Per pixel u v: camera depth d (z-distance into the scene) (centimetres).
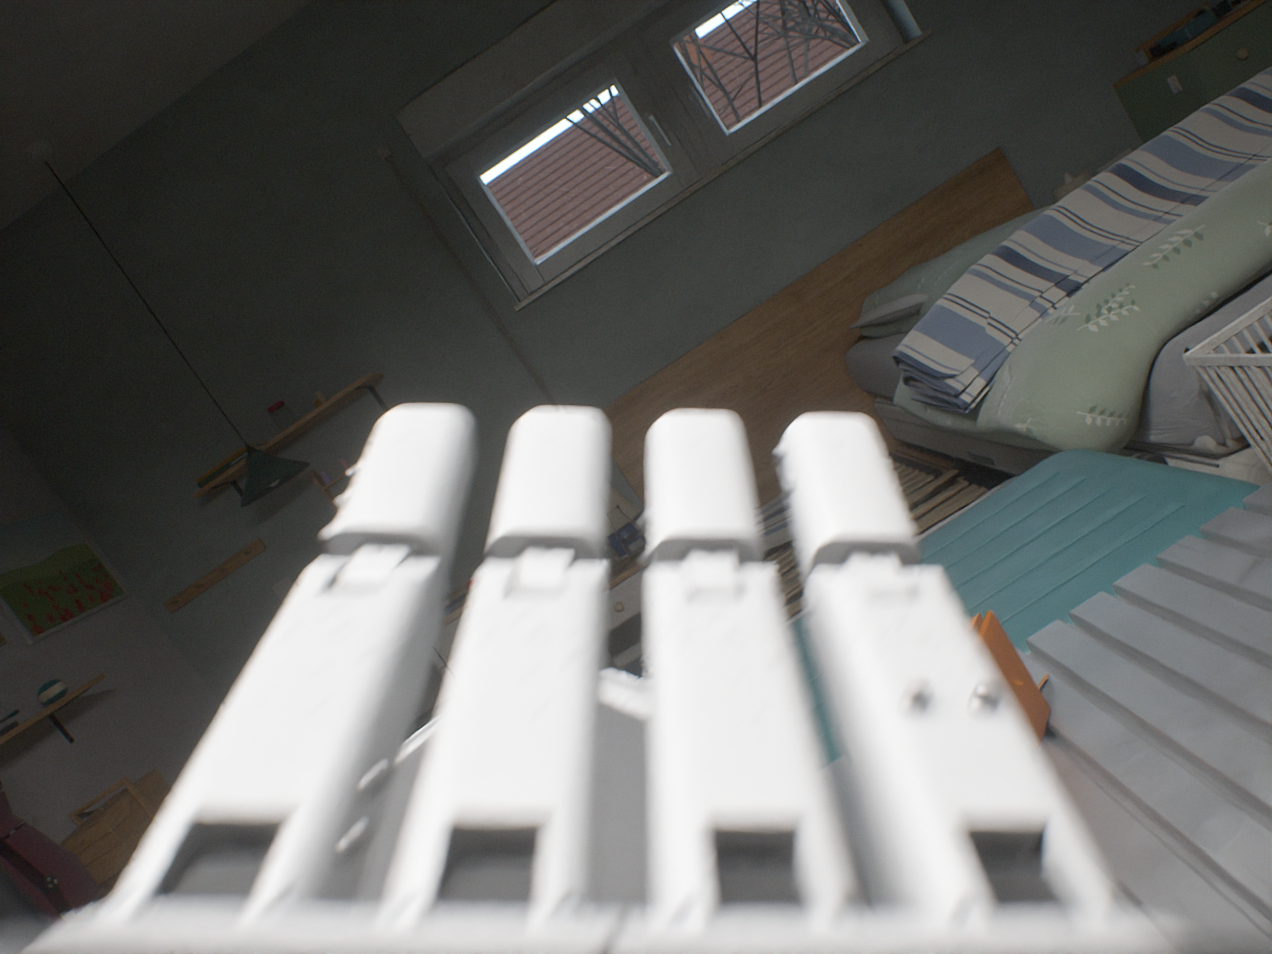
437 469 11.4
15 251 316.2
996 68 318.2
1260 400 114.3
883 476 11.6
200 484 312.9
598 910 27.7
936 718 7.8
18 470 319.2
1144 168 176.5
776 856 7.0
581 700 8.0
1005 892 6.4
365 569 10.0
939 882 6.4
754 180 321.9
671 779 7.2
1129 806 49.3
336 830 6.8
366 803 7.5
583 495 11.1
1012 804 7.0
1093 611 66.2
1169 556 66.5
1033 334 157.7
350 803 7.1
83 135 293.9
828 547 10.7
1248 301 136.7
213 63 303.4
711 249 325.4
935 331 179.9
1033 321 164.3
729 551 10.6
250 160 314.2
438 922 5.0
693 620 9.1
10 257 316.4
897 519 10.8
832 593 9.8
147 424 328.4
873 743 7.8
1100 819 48.1
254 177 315.2
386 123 313.8
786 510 299.3
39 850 193.3
